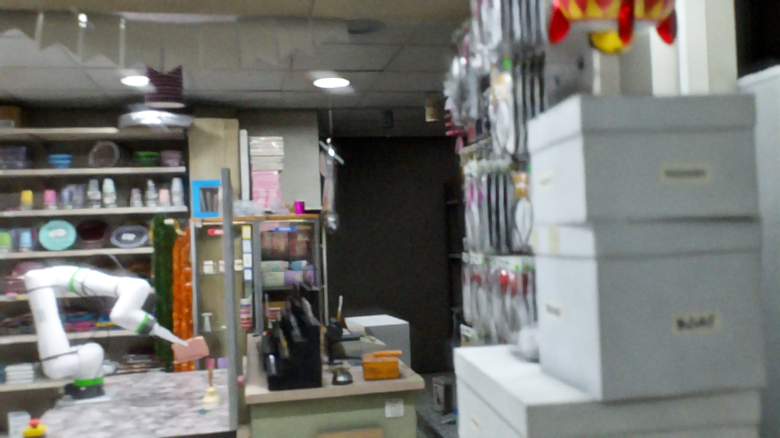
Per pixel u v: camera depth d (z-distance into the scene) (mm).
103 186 4835
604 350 1085
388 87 4799
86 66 3927
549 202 1254
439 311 7247
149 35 2148
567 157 1155
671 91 2154
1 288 4942
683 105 1104
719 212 1109
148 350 5057
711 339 1118
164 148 5200
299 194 5468
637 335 1096
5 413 4924
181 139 5116
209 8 2104
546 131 1246
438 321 7242
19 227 4978
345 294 7047
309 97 5032
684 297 1111
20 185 5051
